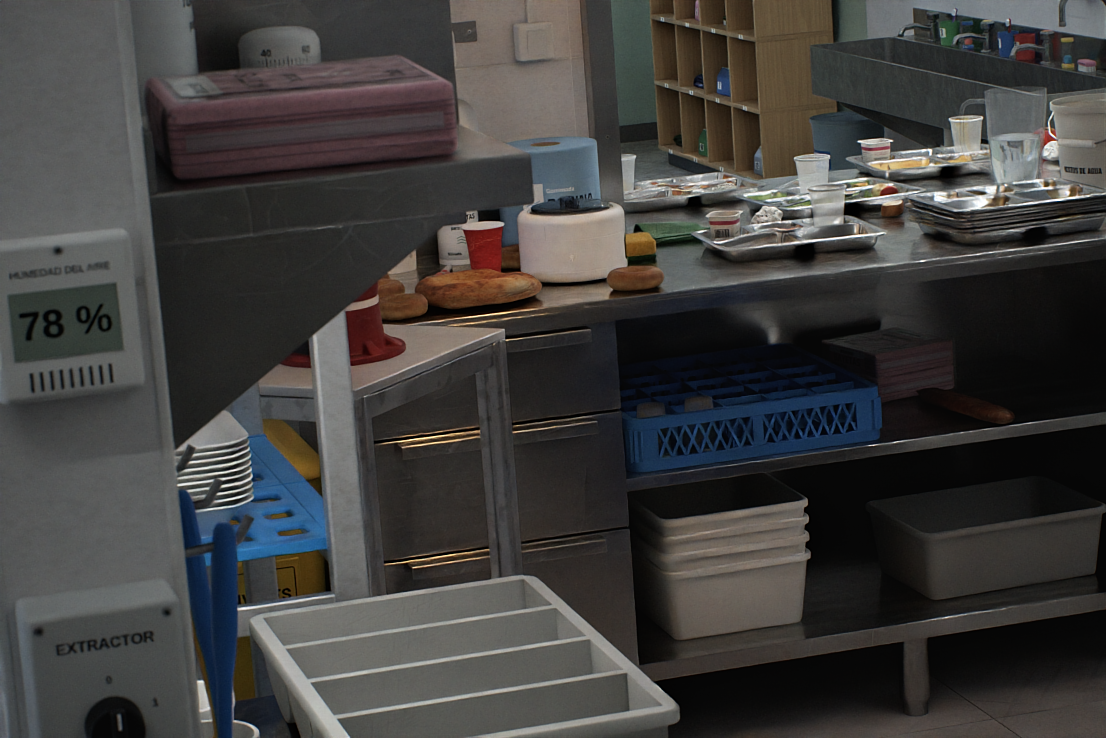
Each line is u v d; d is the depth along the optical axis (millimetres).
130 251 1851
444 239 5816
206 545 2035
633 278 5400
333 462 3310
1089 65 9724
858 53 11172
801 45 11935
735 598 5696
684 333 6107
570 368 5395
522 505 5417
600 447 5439
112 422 1885
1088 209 5660
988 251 5562
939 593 5828
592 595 5487
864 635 5681
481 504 5394
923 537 5789
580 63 5992
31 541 1885
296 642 3269
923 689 5772
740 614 5709
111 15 1840
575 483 5438
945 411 5857
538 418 5395
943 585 5825
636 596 5899
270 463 3738
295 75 2079
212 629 2047
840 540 6290
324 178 1954
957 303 6267
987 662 6080
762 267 5564
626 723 2838
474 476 5381
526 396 5381
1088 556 5913
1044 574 5892
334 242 2054
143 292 1876
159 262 2023
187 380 2043
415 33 2440
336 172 1962
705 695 5998
